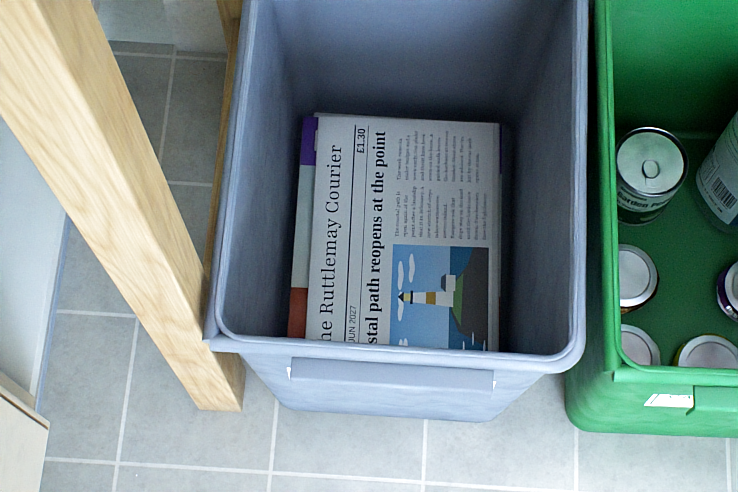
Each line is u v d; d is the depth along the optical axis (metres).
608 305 0.869
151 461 1.161
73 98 0.517
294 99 1.202
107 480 1.154
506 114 1.233
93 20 0.526
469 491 1.156
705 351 1.141
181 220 0.774
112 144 0.575
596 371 0.958
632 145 1.156
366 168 1.201
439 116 1.248
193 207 1.252
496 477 1.161
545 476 1.162
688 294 1.189
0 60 0.487
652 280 1.164
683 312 1.183
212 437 1.170
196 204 1.253
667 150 1.154
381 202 1.188
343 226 1.179
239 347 0.855
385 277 1.161
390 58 1.150
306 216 1.191
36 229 1.063
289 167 1.193
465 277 1.163
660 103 1.197
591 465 1.166
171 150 1.274
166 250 0.729
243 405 1.181
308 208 1.194
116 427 1.172
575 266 0.877
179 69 1.307
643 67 1.134
